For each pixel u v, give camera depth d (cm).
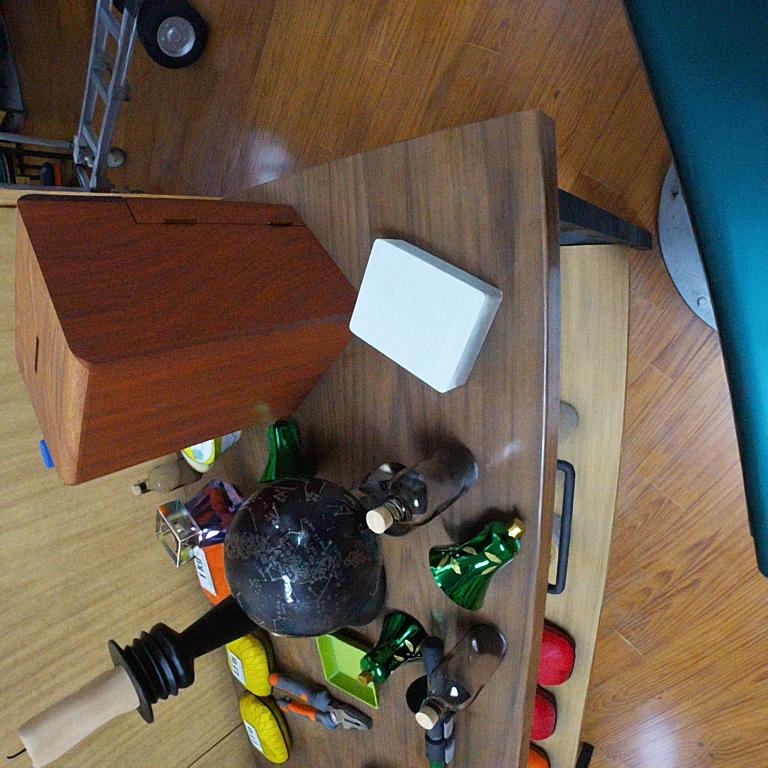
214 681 77.2
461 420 34.7
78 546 57.7
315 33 124.4
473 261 31.3
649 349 89.6
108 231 26.6
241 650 61.6
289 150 141.5
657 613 98.3
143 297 25.4
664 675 99.6
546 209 27.5
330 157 131.5
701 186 16.7
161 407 29.3
